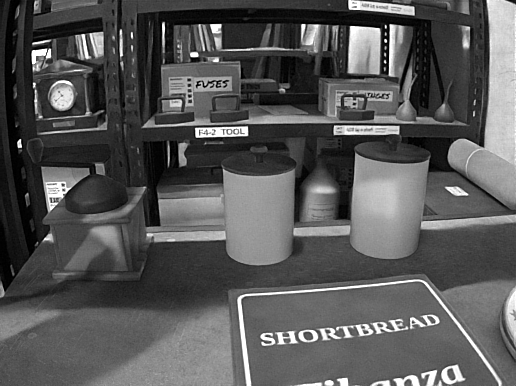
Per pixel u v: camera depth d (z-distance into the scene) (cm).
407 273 59.3
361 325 34.1
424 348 30.7
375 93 182.8
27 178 65.8
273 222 60.3
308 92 237.3
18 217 67.9
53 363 39.8
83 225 55.2
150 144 229.8
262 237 60.7
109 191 57.6
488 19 160.7
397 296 38.0
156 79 213.5
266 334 33.3
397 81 236.5
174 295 54.5
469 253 64.2
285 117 180.6
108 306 51.4
